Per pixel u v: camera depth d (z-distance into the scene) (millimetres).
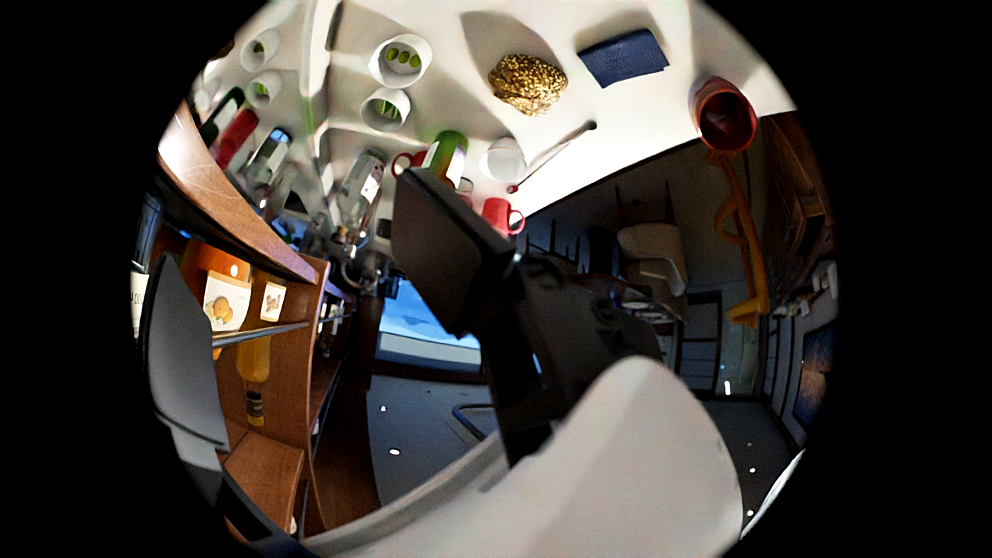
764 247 969
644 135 271
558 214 2155
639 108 224
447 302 53
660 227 1195
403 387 2578
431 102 305
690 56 82
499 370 51
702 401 2445
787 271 461
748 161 578
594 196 1733
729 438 859
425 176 51
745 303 633
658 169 1173
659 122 229
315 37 94
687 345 3157
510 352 55
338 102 277
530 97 245
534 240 2855
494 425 1927
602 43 138
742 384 2932
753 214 928
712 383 2398
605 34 126
